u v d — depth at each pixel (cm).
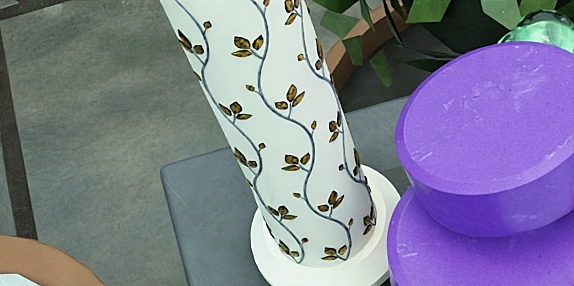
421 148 51.5
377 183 59.1
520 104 51.1
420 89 53.8
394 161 62.0
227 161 63.0
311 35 47.1
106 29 167.9
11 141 160.2
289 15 44.8
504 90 52.0
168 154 156.3
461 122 51.6
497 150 49.9
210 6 42.5
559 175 48.7
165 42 165.6
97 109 161.1
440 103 52.8
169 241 149.8
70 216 153.1
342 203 54.1
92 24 168.6
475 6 88.4
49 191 155.4
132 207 152.9
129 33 167.1
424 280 51.7
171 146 156.9
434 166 50.5
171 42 165.5
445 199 50.1
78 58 165.8
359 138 62.9
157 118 159.3
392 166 61.8
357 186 54.6
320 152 50.7
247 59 44.9
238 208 61.5
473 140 50.7
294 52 46.0
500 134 50.4
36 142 159.5
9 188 156.4
